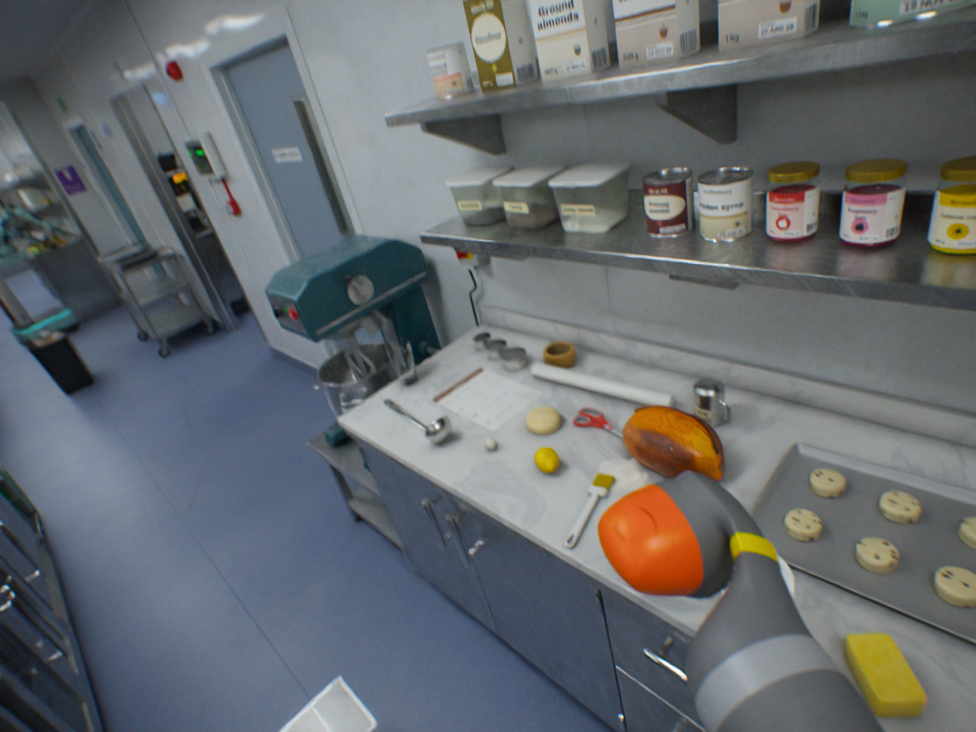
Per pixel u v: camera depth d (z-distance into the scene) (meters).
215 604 2.458
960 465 1.102
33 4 3.291
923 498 1.057
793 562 1.008
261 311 4.242
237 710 2.003
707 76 0.880
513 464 1.420
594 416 1.490
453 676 1.921
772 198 1.011
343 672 2.032
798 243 1.025
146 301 5.076
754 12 0.889
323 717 1.907
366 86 1.988
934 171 0.977
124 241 6.883
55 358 4.817
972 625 0.854
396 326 2.233
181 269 5.445
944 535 0.985
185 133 3.467
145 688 2.175
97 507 3.335
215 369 4.691
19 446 4.315
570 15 1.113
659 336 1.605
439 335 2.502
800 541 1.041
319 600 2.341
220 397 4.213
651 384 1.569
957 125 0.926
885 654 0.808
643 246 1.184
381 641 2.105
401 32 1.731
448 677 1.922
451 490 1.416
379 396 1.868
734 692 0.492
